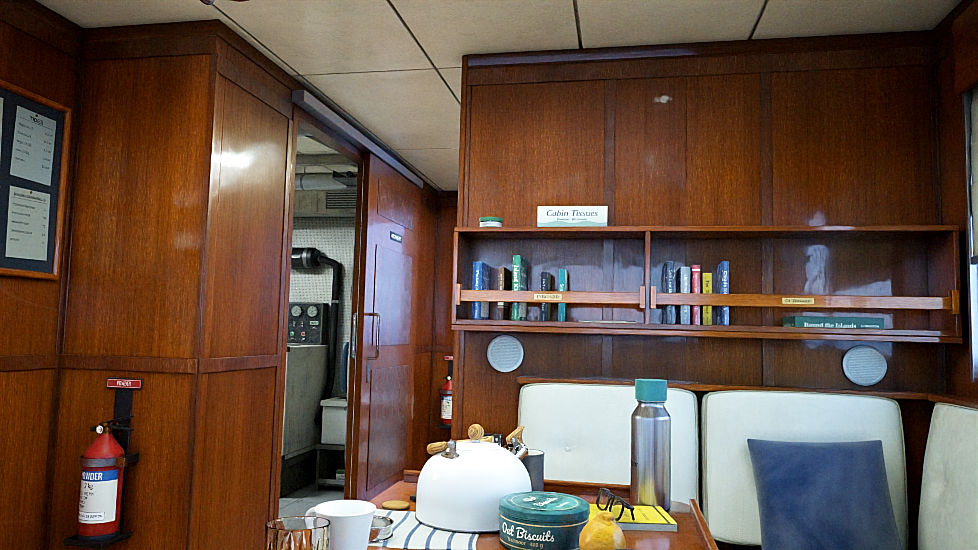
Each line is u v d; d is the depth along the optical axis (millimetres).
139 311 2214
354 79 2758
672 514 1363
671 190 2305
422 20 2214
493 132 2442
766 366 2197
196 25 2258
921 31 2192
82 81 2326
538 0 2060
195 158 2222
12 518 2090
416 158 4011
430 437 4799
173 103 2255
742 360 2217
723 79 2303
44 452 2204
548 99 2413
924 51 2185
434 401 4819
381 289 3660
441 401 4705
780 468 1927
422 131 3460
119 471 2100
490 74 2457
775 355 2199
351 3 2111
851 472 1889
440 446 1281
